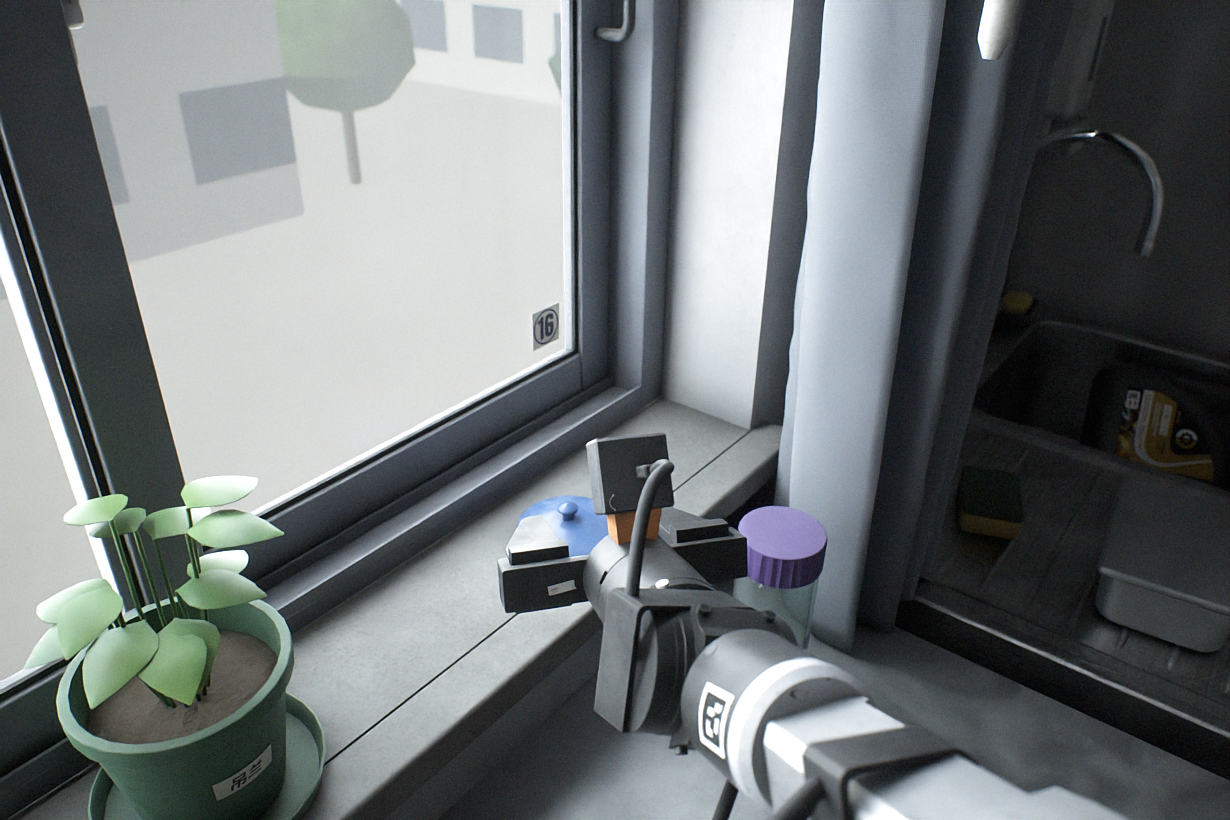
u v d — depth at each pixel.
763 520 0.739
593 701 0.793
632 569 0.396
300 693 0.641
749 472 0.895
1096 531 1.027
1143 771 0.734
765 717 0.315
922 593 0.920
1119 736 0.765
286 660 0.522
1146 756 0.747
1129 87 1.396
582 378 0.971
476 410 0.851
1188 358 1.419
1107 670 0.831
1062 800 0.235
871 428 0.735
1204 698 0.804
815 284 0.718
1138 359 1.464
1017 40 0.644
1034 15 0.634
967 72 0.616
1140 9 1.349
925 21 0.588
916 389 0.738
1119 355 1.480
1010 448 1.180
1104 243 1.504
